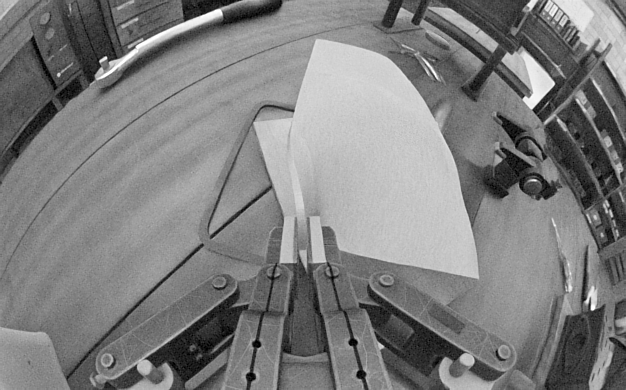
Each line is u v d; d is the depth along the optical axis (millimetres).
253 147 203
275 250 96
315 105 137
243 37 289
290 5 379
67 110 181
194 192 174
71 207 138
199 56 255
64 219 131
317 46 190
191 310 58
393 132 146
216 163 189
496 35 234
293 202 177
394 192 136
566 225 354
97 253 131
